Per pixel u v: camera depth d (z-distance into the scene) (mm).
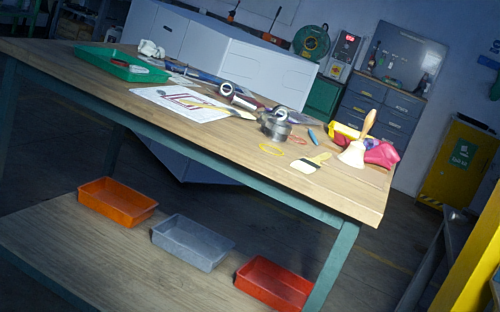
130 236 1787
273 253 2603
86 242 1641
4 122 1366
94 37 4934
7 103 1346
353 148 1297
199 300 1569
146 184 2850
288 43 4931
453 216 1368
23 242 1499
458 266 911
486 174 4511
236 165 1138
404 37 4528
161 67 1679
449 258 1226
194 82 1630
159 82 1424
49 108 3460
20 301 1568
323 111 4389
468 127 4206
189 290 1602
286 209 3273
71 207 1820
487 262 785
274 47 3229
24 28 5573
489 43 4295
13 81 1330
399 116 4216
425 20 4460
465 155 4256
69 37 5287
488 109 4404
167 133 1185
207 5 5174
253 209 3074
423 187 4437
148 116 1156
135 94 1211
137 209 1997
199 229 1945
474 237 891
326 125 1752
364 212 1020
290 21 4889
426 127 4635
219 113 1316
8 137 1408
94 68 1320
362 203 1031
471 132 4204
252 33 4465
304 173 1086
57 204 1801
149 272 1615
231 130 1211
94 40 4941
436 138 4620
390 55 4604
